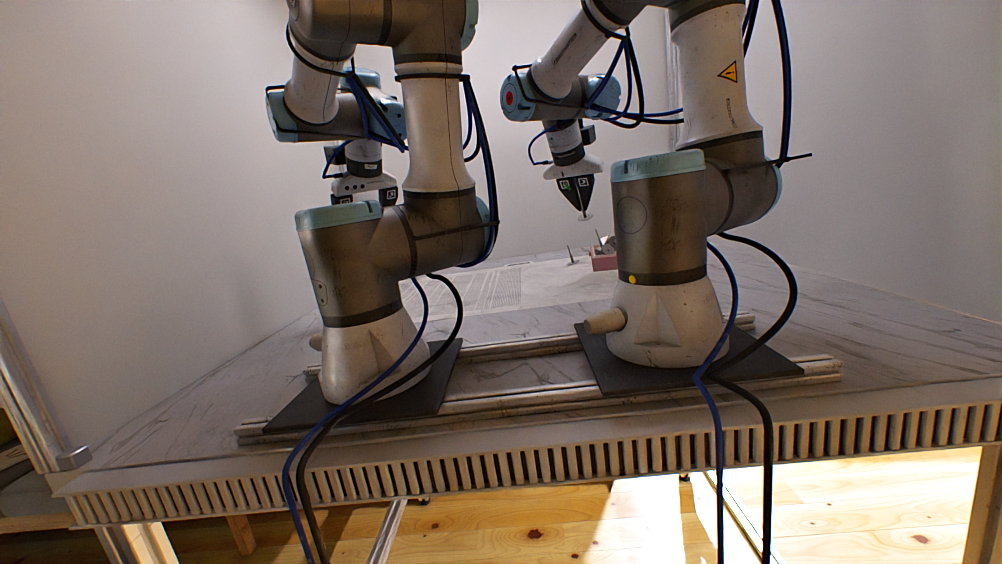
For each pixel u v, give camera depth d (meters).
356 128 0.535
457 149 0.432
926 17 0.440
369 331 0.399
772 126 0.721
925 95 0.452
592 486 1.423
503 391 0.389
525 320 0.643
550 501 1.385
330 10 0.319
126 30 0.563
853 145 0.556
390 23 0.352
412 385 0.417
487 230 0.475
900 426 0.317
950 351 0.375
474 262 0.500
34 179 0.432
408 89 0.400
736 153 0.403
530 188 1.196
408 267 0.426
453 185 0.427
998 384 0.323
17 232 0.412
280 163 0.892
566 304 0.693
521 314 0.677
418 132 0.413
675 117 1.114
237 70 0.789
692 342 0.365
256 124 0.826
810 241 0.665
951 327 0.418
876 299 0.516
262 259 0.787
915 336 0.411
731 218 0.402
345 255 0.380
